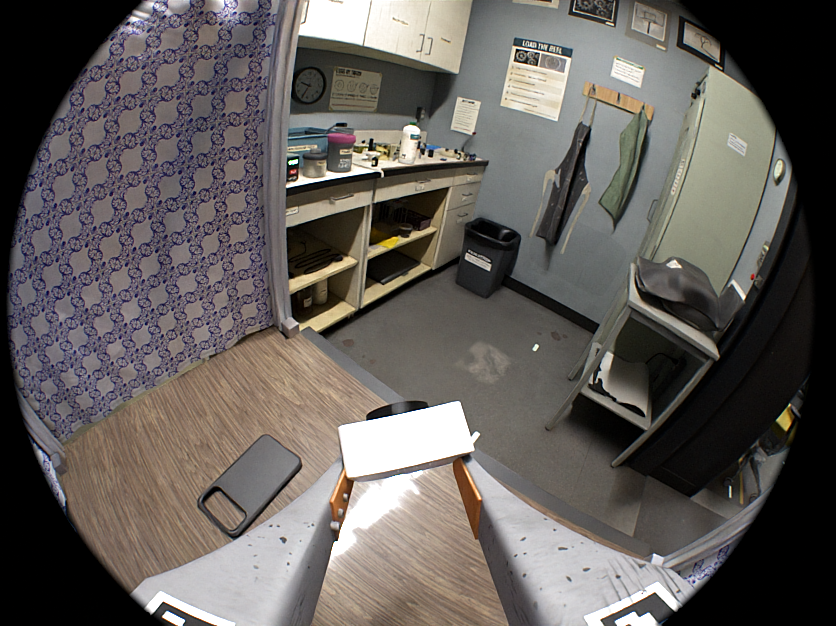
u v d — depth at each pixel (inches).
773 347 25.19
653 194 60.84
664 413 39.80
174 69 10.04
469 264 89.41
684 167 39.11
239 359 22.00
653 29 38.91
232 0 9.69
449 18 55.97
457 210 86.06
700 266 43.58
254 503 13.49
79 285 10.79
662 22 35.84
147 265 14.71
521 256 91.97
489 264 85.26
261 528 2.46
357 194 52.93
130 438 13.99
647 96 50.55
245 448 16.48
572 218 77.74
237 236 19.52
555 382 67.80
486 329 80.03
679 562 9.19
